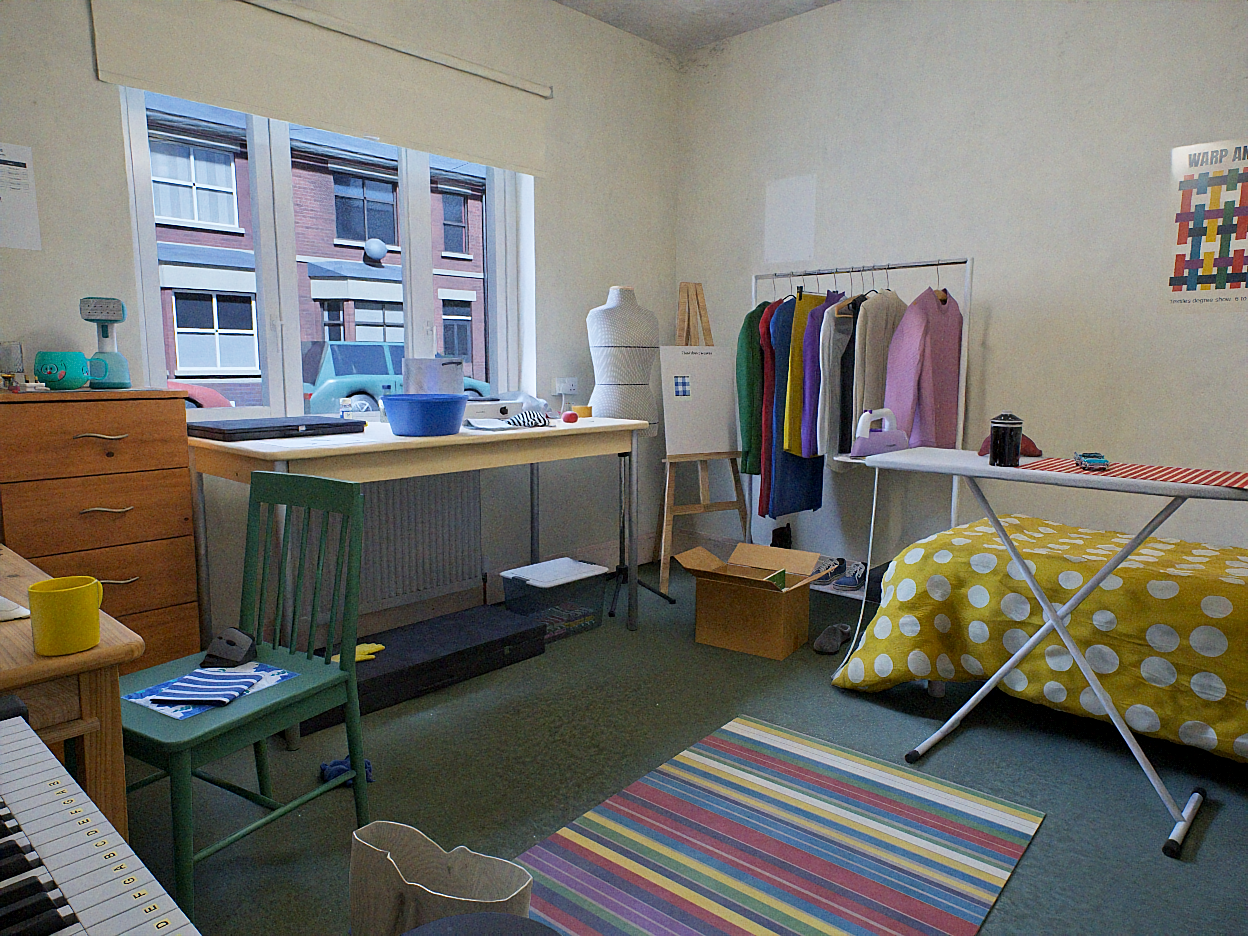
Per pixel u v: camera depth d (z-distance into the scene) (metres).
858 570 3.686
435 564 3.564
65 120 2.565
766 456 3.741
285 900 1.803
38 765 0.815
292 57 3.020
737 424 4.492
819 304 3.711
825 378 3.466
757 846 1.987
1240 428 3.000
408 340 3.643
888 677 2.713
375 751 2.465
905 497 3.874
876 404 3.460
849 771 2.347
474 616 3.347
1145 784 2.313
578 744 2.508
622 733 2.581
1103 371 3.273
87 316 2.420
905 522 3.885
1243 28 2.904
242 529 3.053
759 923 1.723
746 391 3.729
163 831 2.065
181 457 2.479
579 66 4.030
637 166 4.384
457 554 3.649
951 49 3.559
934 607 2.690
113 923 0.591
